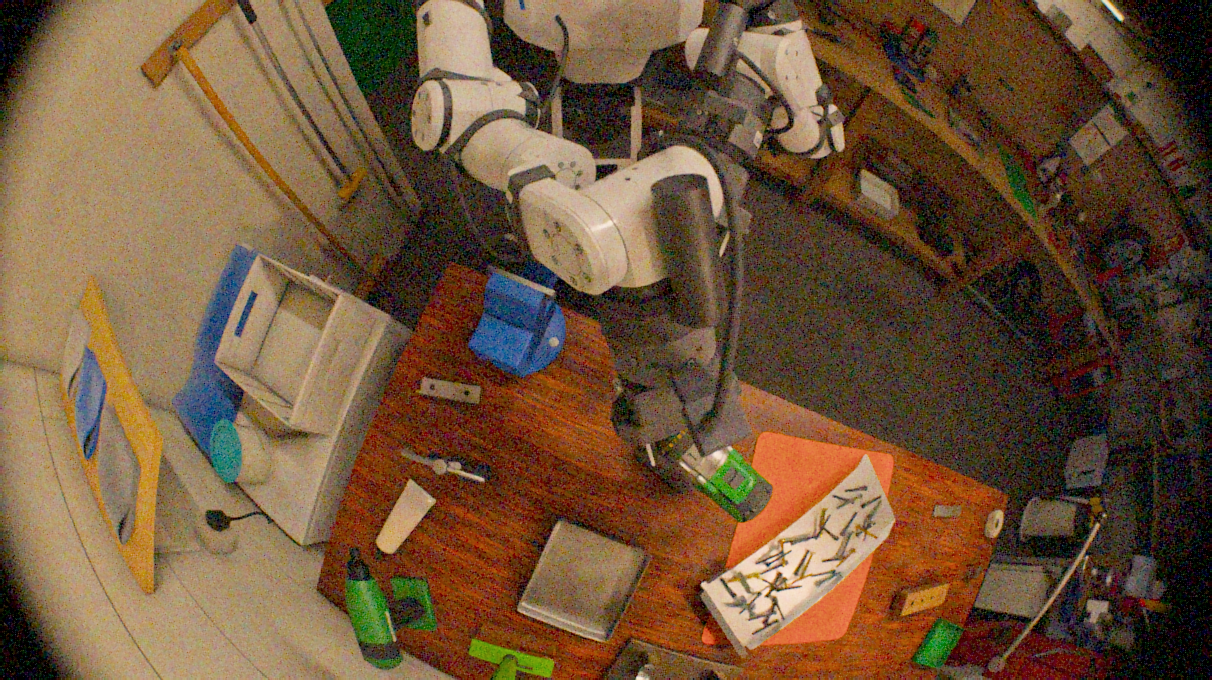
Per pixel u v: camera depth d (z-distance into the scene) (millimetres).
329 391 632
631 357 318
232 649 216
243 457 542
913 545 575
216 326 688
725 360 213
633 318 292
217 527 404
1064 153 749
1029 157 1012
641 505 611
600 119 731
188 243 618
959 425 1531
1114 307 792
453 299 699
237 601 321
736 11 314
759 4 414
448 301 698
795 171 1634
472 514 599
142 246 448
